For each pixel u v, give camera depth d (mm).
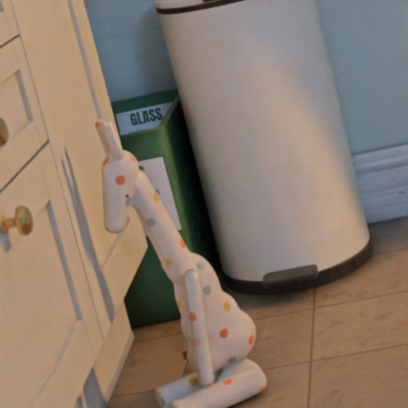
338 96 2268
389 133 2274
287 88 1980
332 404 1605
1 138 1285
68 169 1615
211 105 2002
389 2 2221
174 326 2018
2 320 1279
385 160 2268
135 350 1956
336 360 1735
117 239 1810
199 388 1699
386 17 2228
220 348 1668
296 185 2004
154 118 2273
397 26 2229
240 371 1703
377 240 2191
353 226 2071
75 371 1461
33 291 1396
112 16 2280
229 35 1955
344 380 1666
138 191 1608
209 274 1658
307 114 2001
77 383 1459
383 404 1570
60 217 1534
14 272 1346
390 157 2268
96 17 2284
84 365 1502
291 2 1977
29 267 1400
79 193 1643
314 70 2012
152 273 2025
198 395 1644
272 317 1953
